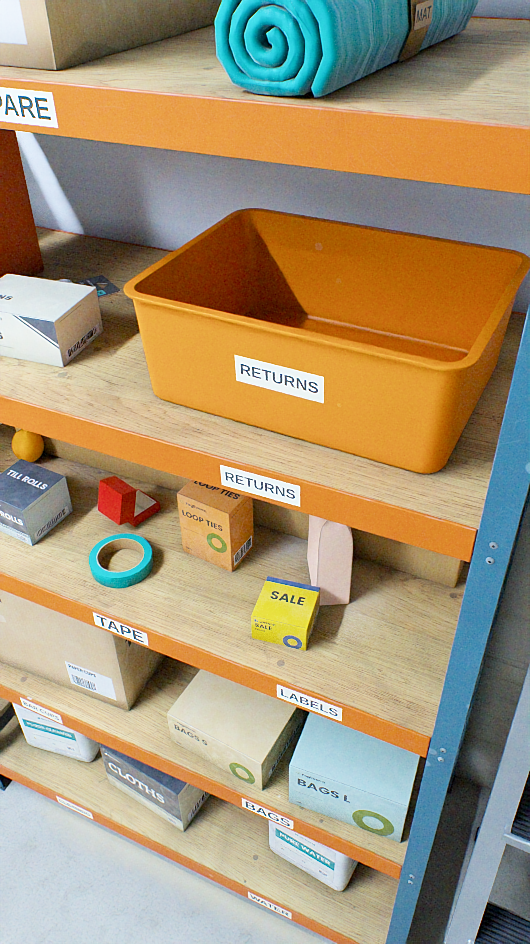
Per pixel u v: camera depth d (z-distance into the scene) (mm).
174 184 1265
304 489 824
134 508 1299
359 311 1067
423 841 1148
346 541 1088
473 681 887
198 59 747
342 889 1548
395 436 806
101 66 727
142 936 1620
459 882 1695
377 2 615
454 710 934
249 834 1659
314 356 790
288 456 856
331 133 587
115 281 1234
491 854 1138
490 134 538
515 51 752
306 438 870
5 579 1242
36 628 1412
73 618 1334
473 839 1770
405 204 1115
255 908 1659
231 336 827
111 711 1465
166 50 788
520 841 1094
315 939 1609
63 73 704
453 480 817
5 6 695
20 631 1445
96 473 1444
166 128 646
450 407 761
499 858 1134
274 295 1119
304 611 1101
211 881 1706
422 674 1070
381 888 1566
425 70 688
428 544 792
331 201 1162
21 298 1031
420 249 979
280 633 1098
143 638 1158
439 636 1123
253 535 1260
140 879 1712
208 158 1210
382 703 1034
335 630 1135
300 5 561
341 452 860
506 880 1697
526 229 1061
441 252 968
